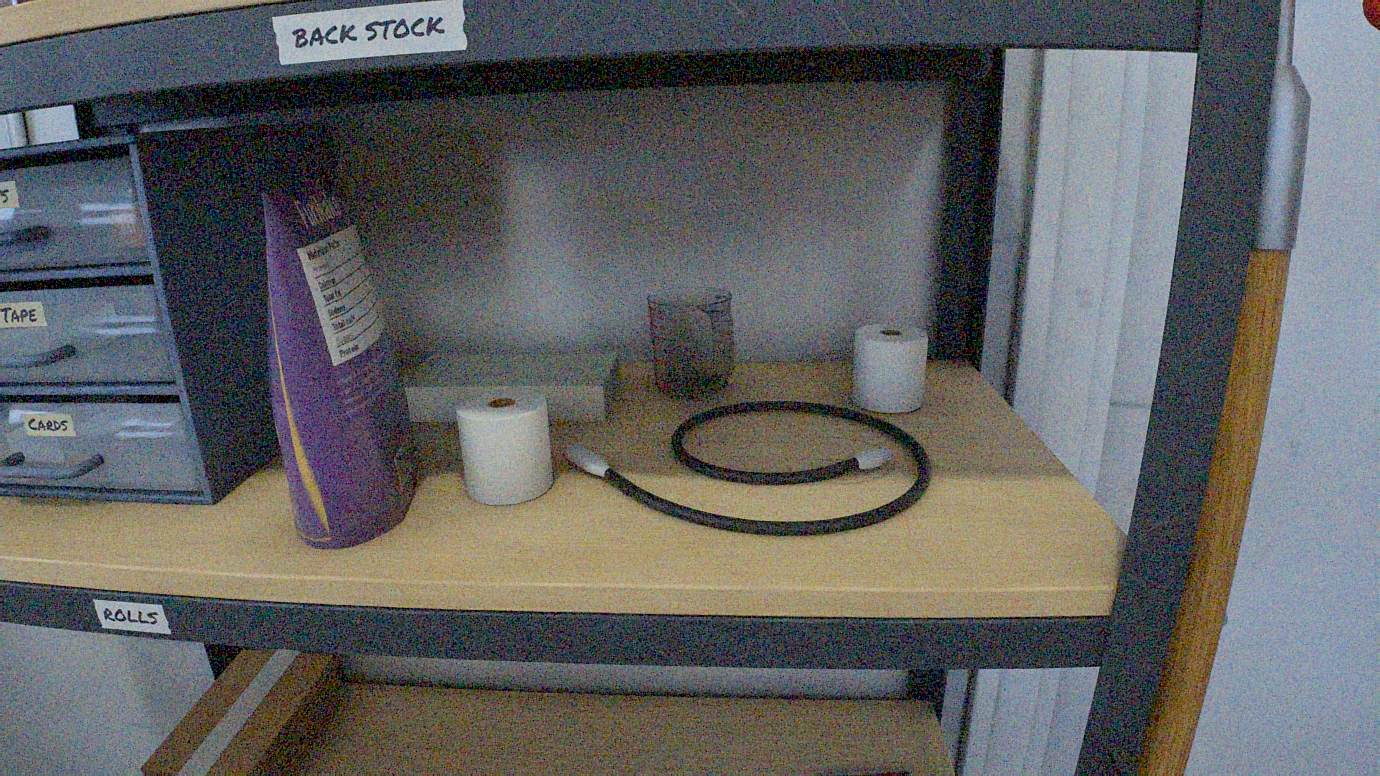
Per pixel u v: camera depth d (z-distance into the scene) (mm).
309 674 839
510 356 685
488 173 727
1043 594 379
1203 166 306
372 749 811
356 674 932
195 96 695
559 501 485
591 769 783
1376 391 788
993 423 581
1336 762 953
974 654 393
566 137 711
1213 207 311
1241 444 370
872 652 397
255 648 934
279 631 424
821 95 682
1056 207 675
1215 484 381
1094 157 668
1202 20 289
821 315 745
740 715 850
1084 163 671
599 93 696
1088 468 772
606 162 715
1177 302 325
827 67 649
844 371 709
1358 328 768
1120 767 386
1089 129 661
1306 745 946
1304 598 875
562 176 722
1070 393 738
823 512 461
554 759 797
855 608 390
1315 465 821
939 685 833
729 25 308
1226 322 326
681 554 422
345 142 727
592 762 792
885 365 595
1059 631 385
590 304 760
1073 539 420
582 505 479
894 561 408
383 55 321
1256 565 866
